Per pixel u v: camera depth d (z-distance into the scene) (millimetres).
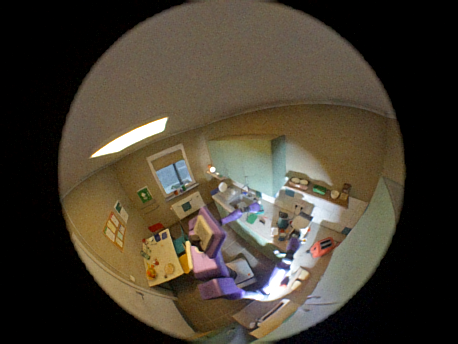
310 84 311
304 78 259
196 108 653
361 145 416
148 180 2094
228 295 374
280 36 65
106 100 82
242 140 1203
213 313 590
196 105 572
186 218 2962
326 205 915
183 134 2426
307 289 389
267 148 976
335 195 737
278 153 1056
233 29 60
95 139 175
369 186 395
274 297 459
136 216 1769
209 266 523
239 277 1129
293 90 462
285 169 1268
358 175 512
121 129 326
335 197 698
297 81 308
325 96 459
